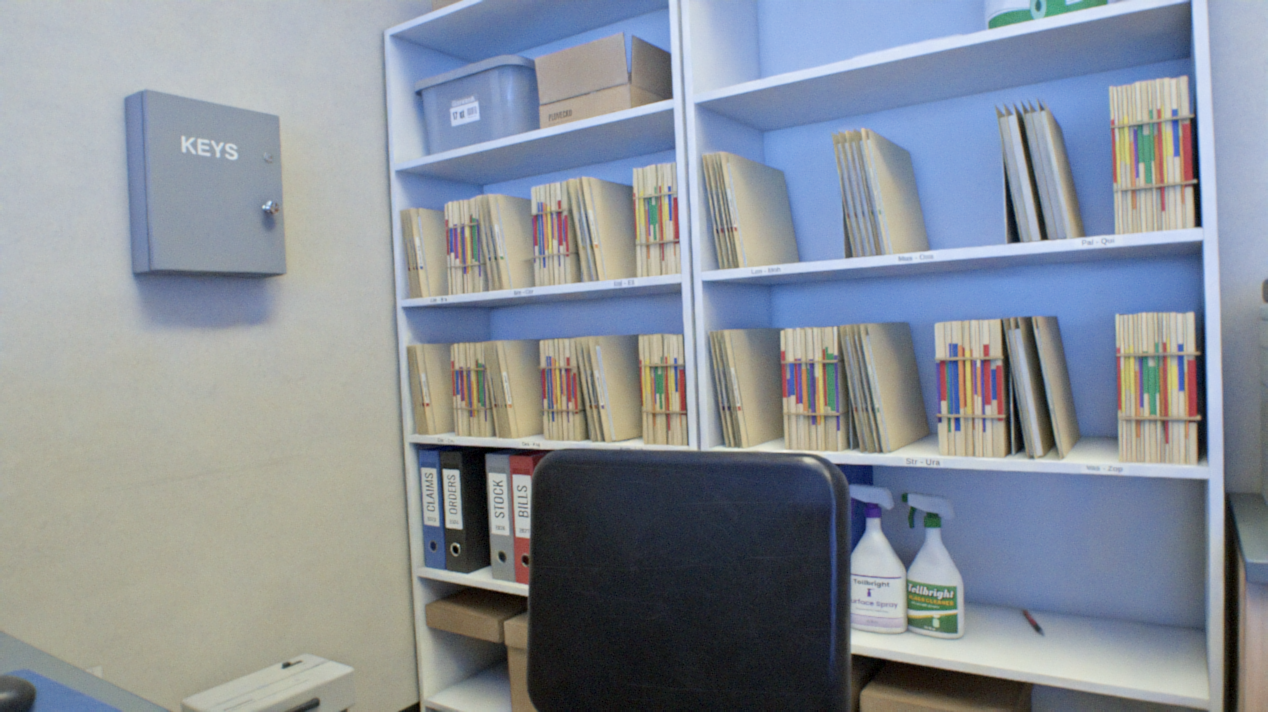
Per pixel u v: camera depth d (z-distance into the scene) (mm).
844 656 866
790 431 1621
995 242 1686
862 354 1537
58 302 1545
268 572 1899
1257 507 1354
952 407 1443
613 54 1870
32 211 1509
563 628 998
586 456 1014
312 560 1997
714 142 1752
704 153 1714
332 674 1758
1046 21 1313
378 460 2170
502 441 2018
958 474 1750
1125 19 1278
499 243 2017
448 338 2335
